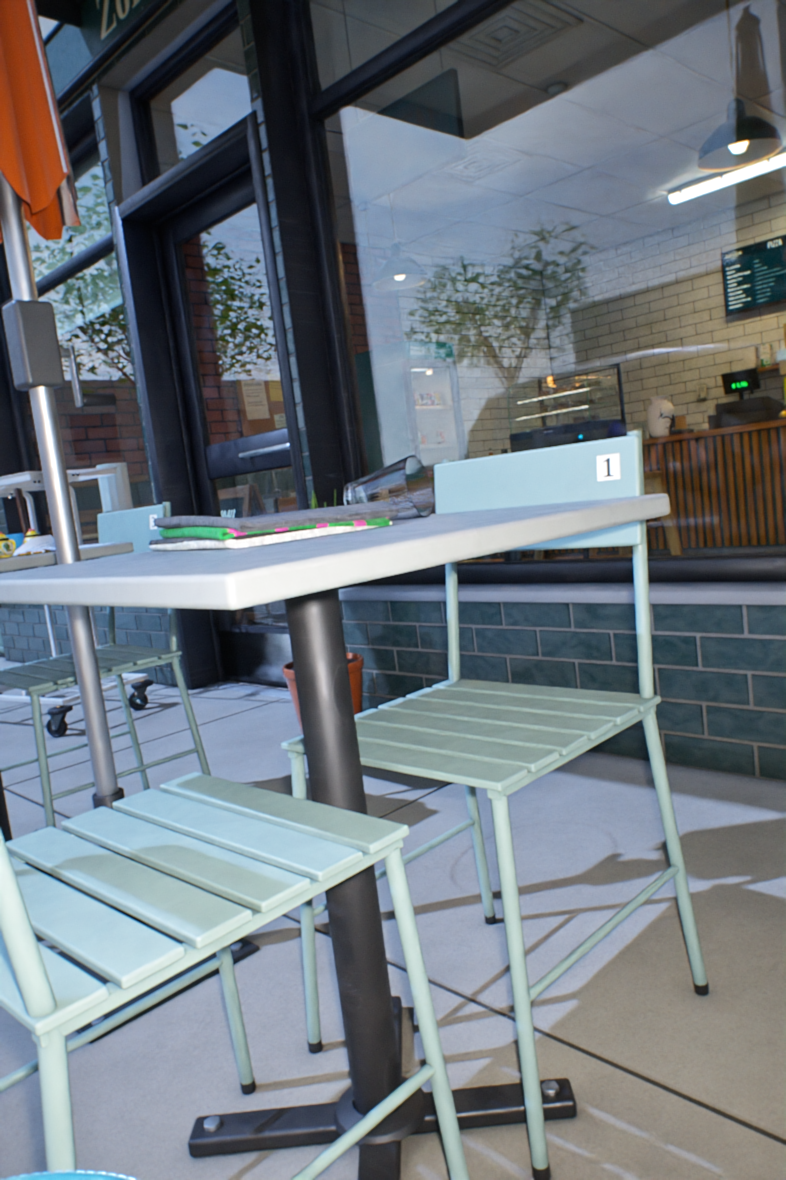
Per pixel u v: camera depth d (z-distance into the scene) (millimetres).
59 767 2885
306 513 979
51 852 890
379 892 1700
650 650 1188
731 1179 931
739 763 2064
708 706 2097
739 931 1407
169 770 2696
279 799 965
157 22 3250
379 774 2411
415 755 1062
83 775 2757
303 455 3055
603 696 1224
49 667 2115
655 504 959
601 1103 1066
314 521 965
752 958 1328
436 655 2738
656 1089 1078
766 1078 1073
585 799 2044
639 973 1326
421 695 1363
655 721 1192
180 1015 1365
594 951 1401
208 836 884
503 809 944
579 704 1199
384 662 2925
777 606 1939
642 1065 1124
